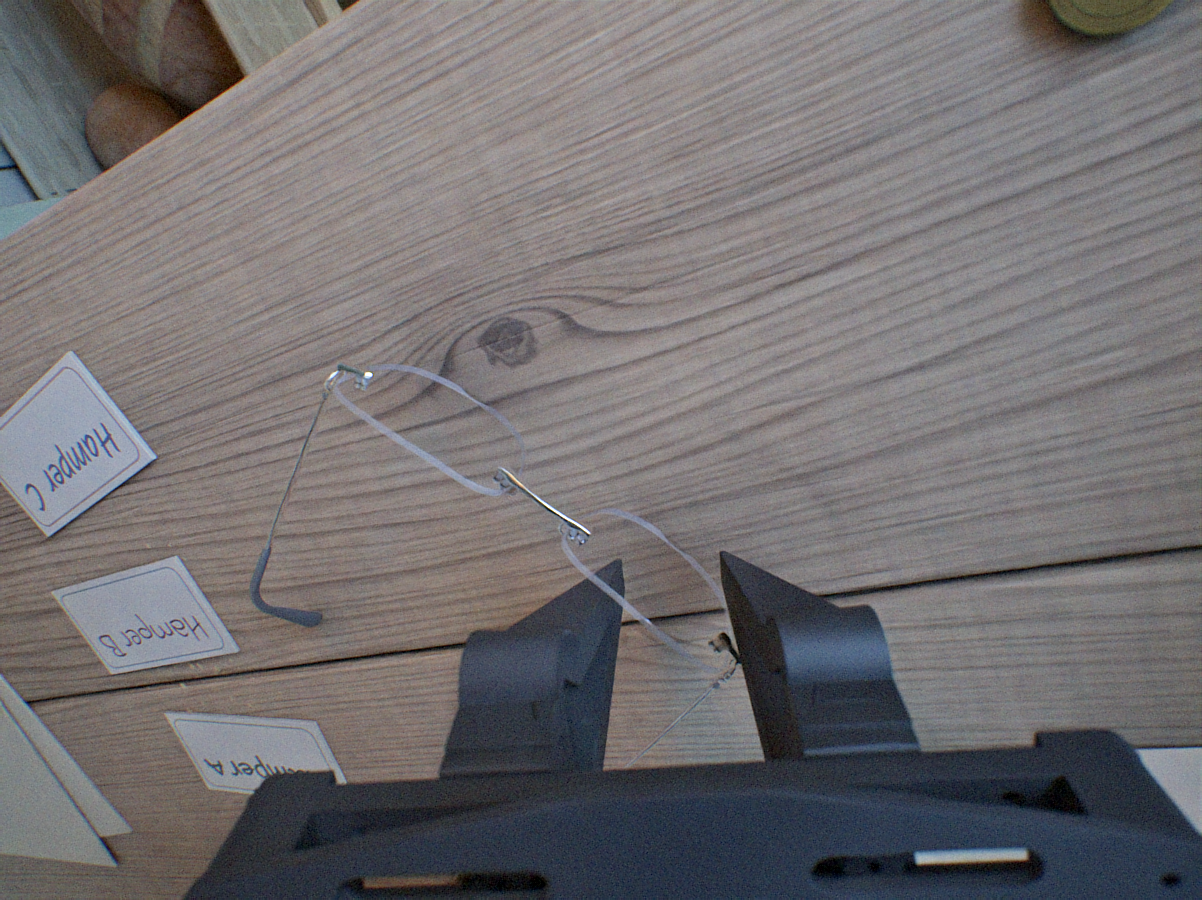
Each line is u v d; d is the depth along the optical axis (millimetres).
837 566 221
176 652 357
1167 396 174
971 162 168
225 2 570
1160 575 191
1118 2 147
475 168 209
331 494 281
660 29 179
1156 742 210
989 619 212
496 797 134
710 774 134
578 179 200
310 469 279
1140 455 181
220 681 361
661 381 216
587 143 195
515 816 115
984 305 179
